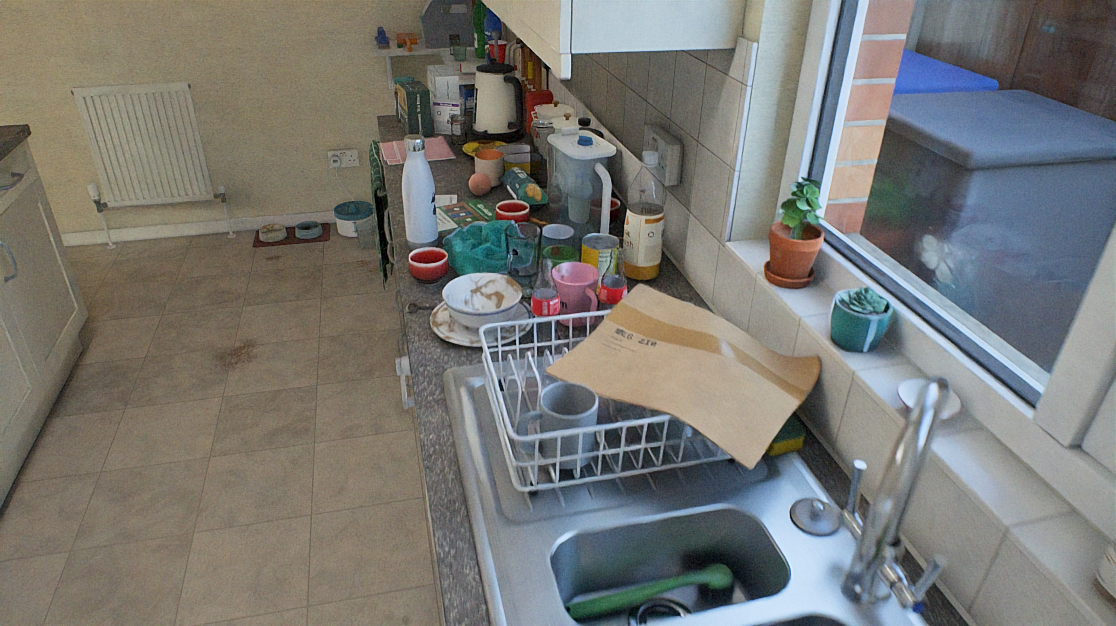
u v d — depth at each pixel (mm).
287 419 2586
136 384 2742
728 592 1020
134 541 2104
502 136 2330
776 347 1252
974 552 848
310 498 2266
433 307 1459
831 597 892
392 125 2488
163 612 1905
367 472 2368
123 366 2838
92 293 3316
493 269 1571
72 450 2425
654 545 1022
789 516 1005
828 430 1124
